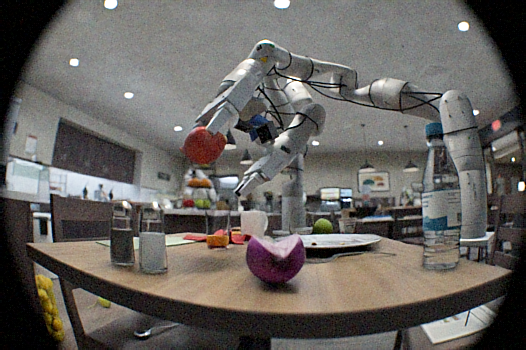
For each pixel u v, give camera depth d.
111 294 0.211
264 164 0.565
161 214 0.308
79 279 0.223
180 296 0.210
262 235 0.787
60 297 1.292
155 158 6.768
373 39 2.269
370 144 6.557
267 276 0.256
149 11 1.790
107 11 1.591
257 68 0.526
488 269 0.179
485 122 3.800
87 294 1.582
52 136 3.027
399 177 7.258
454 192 0.246
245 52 2.726
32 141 2.523
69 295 0.428
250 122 0.541
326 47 2.562
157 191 6.566
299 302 0.207
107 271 0.250
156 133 5.656
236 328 0.186
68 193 4.057
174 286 0.240
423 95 0.507
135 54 2.482
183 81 3.345
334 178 7.637
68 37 1.721
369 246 0.546
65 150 3.618
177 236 0.803
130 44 2.257
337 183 7.599
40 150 2.749
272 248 0.279
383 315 0.166
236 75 0.490
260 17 2.091
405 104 0.537
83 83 2.840
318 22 2.125
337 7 1.857
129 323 0.565
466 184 0.369
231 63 2.963
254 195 7.991
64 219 0.498
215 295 0.224
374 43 2.340
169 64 2.847
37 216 1.601
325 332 0.173
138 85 3.279
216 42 2.492
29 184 2.498
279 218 7.089
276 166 0.576
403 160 7.303
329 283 0.266
